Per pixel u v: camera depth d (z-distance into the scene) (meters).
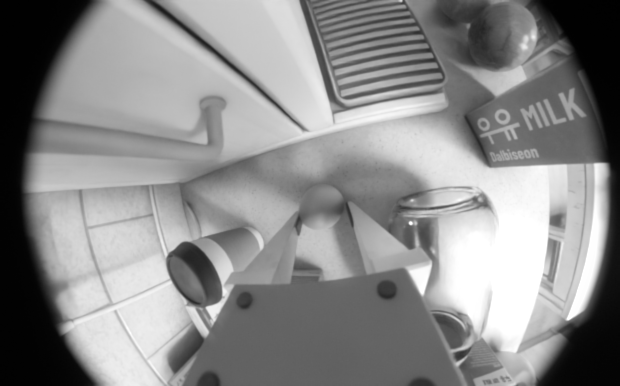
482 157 0.132
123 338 0.091
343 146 0.169
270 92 0.072
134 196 0.161
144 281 0.147
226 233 0.155
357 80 0.124
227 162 0.185
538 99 0.051
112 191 0.131
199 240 0.124
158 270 0.172
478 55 0.100
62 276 0.058
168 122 0.064
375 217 0.167
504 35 0.066
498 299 0.132
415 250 0.064
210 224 0.224
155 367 0.106
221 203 0.214
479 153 0.133
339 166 0.172
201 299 0.103
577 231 0.109
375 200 0.166
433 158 0.148
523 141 0.076
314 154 0.177
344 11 0.118
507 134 0.090
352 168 0.169
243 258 0.147
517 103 0.068
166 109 0.055
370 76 0.121
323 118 0.120
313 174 0.179
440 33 0.126
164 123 0.064
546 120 0.051
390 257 0.065
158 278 0.168
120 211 0.139
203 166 0.168
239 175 0.202
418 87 0.112
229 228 0.215
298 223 0.137
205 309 0.171
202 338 0.194
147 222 0.175
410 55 0.110
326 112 0.112
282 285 0.052
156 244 0.181
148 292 0.114
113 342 0.079
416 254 0.062
